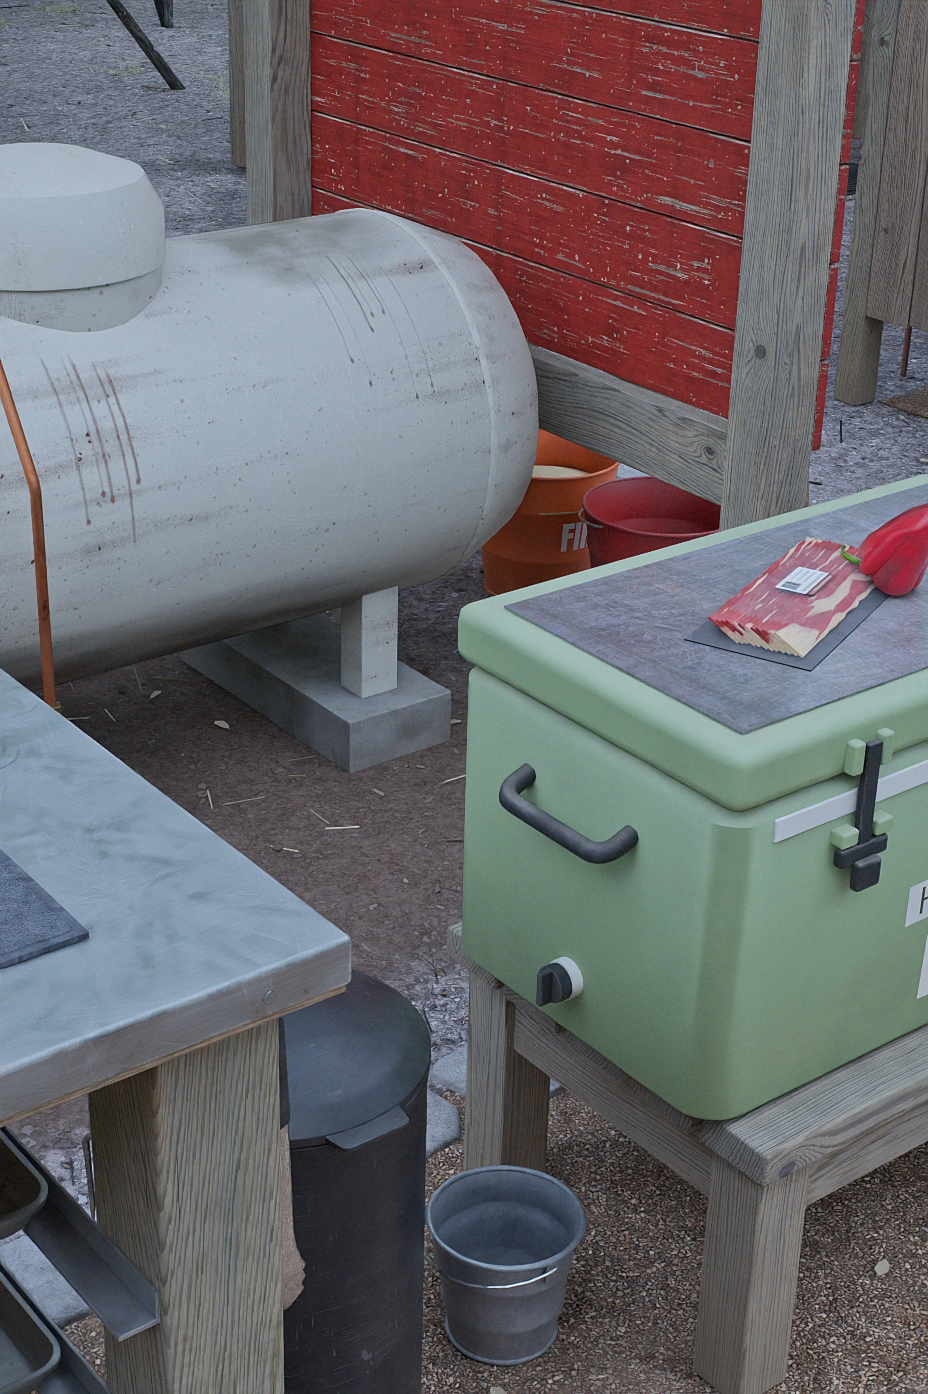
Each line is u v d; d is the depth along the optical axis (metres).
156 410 2.919
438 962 2.909
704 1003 1.978
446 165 3.677
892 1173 2.523
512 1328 2.192
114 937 1.265
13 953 1.238
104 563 2.906
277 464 3.029
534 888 2.143
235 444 2.985
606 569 2.217
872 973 2.089
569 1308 2.305
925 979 2.151
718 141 3.145
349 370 3.096
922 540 2.112
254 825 3.228
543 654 2.039
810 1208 2.463
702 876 1.926
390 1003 1.959
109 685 3.653
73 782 1.435
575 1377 2.213
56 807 1.404
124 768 1.455
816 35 2.850
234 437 2.983
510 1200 2.293
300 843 3.185
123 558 2.922
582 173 3.402
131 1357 1.408
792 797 1.923
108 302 2.917
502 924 2.206
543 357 3.548
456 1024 2.778
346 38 3.815
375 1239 1.900
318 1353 1.919
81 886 1.316
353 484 3.119
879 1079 2.116
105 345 2.914
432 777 3.381
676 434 3.320
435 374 3.178
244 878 1.329
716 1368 2.188
